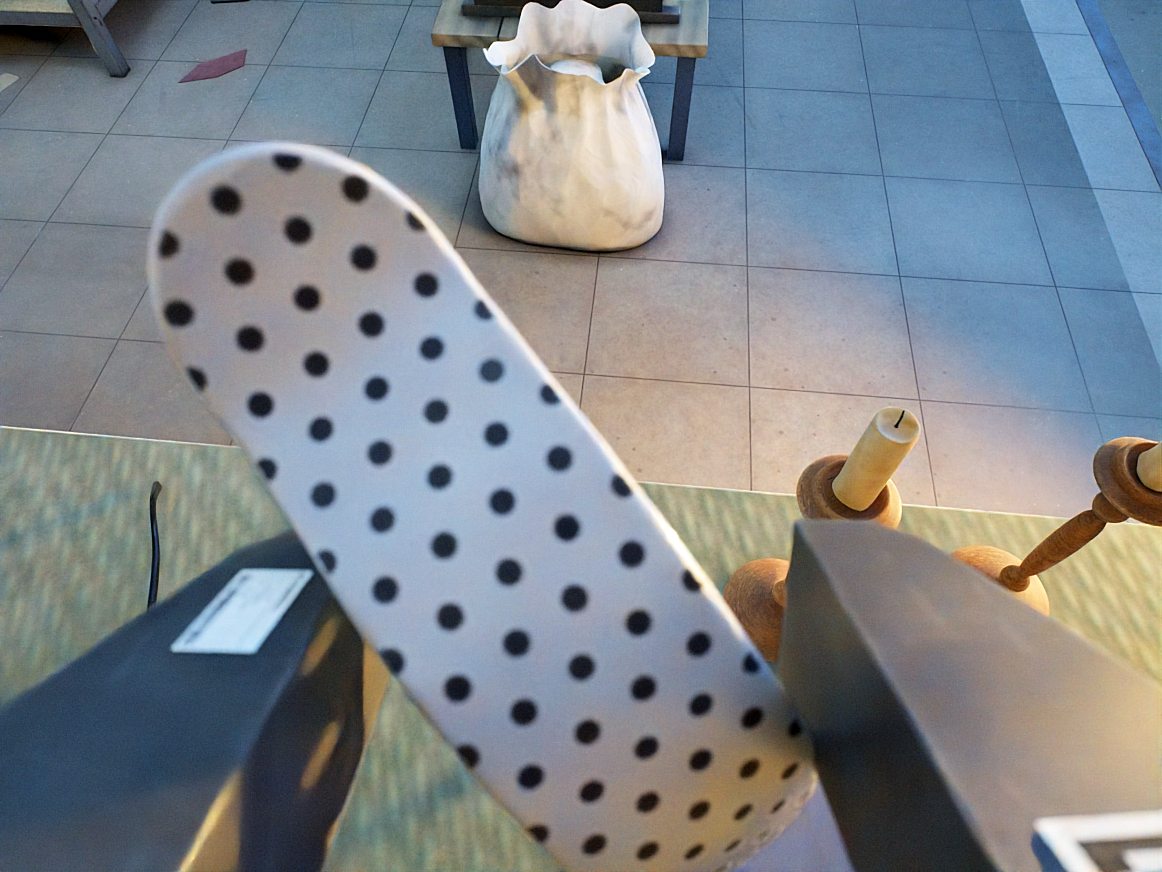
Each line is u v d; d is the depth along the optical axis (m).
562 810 0.078
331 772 0.082
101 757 0.061
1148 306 1.550
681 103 1.686
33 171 1.844
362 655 0.094
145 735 0.064
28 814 0.056
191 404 1.464
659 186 1.545
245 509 0.446
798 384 1.462
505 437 0.077
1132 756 0.060
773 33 2.097
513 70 1.327
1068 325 1.527
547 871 0.345
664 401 1.447
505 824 0.355
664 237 1.681
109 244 1.703
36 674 0.396
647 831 0.082
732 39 2.085
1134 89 1.934
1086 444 1.379
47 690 0.069
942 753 0.060
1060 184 1.750
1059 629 0.075
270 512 0.444
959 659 0.071
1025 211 1.705
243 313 0.078
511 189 1.548
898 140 1.843
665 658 0.077
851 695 0.078
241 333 0.078
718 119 1.899
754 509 0.440
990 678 0.069
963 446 1.382
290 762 0.070
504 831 0.354
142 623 0.079
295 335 0.080
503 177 1.540
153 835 0.054
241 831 0.060
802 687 0.095
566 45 1.483
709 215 1.715
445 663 0.074
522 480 0.076
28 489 0.456
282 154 0.073
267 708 0.066
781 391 1.454
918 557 0.089
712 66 2.019
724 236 1.679
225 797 0.058
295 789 0.072
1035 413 1.417
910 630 0.075
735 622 0.079
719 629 0.078
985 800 0.056
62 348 1.544
